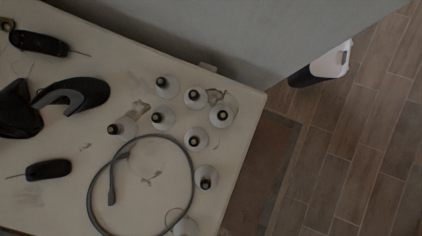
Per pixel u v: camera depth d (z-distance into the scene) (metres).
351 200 1.255
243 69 0.517
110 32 0.411
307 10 0.235
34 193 0.394
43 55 0.405
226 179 0.399
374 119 1.278
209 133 0.402
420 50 1.299
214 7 0.298
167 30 0.458
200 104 0.386
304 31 0.274
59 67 0.404
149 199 0.395
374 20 0.219
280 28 0.286
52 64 0.404
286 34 0.295
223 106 0.389
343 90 1.284
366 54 1.295
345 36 0.256
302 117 1.273
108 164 0.389
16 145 0.397
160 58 0.408
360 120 1.277
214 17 0.324
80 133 0.399
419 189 1.263
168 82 0.367
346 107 1.279
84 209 0.393
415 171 1.267
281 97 1.277
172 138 0.401
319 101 1.279
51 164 0.376
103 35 0.408
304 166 1.260
